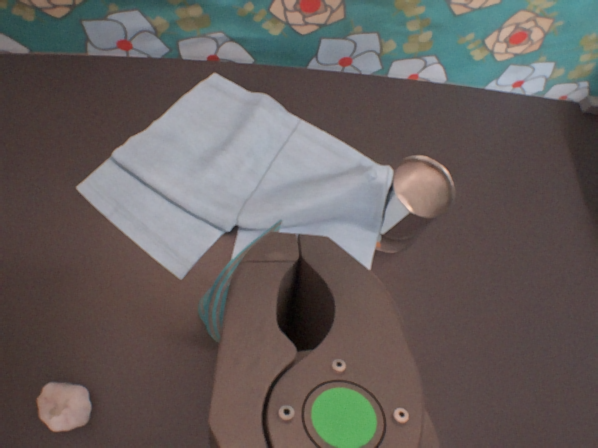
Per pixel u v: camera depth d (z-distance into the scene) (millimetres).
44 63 584
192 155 570
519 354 578
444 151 679
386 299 145
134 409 454
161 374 474
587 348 606
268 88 649
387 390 112
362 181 485
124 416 449
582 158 750
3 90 555
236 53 635
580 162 745
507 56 670
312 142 625
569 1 551
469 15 581
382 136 662
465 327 575
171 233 532
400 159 653
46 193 519
